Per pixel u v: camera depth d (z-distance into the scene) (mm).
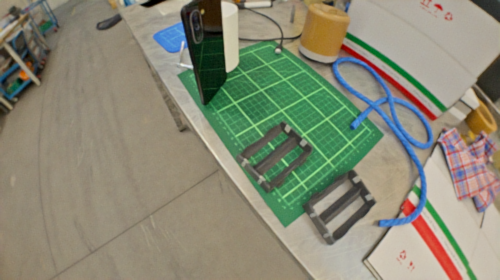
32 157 1058
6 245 635
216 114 265
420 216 188
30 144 1122
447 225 177
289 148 238
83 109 1336
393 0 220
